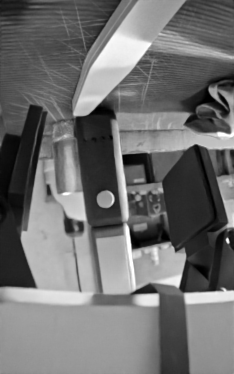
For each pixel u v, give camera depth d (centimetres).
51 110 25.0
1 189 7.7
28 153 7.8
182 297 5.6
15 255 6.3
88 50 15.2
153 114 30.8
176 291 5.8
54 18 11.4
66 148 28.4
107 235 25.1
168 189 12.8
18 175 7.3
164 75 20.1
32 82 18.3
